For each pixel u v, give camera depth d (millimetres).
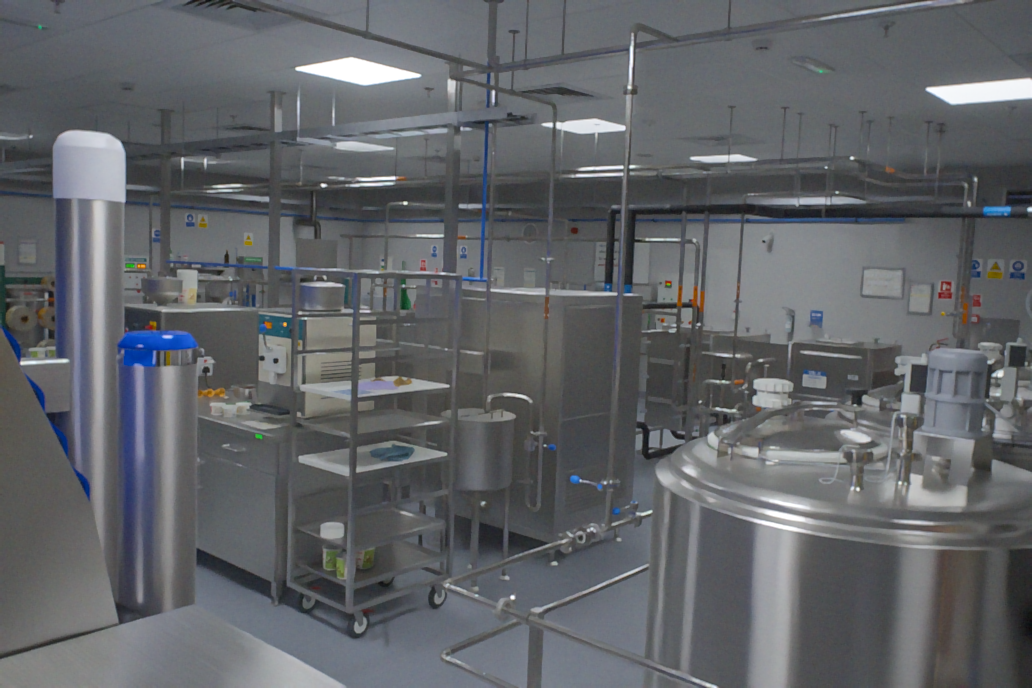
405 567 4234
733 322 10850
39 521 1040
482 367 5096
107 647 1055
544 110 6673
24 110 7710
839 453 2141
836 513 2014
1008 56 4532
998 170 8887
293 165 11542
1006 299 8888
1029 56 4488
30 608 1041
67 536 1066
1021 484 2250
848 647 1977
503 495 5271
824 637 1996
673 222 11339
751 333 10213
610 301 5250
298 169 12115
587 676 3759
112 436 2128
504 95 6134
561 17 4139
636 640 4141
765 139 7691
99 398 2094
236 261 13507
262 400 4672
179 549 1769
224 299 7711
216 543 4657
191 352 1759
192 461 1787
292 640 3995
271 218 6395
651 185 11530
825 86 5427
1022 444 2580
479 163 10473
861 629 1965
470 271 9634
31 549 1036
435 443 5413
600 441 5298
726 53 4702
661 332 8007
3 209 11073
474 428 4597
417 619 4283
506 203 13176
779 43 4453
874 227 9702
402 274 4016
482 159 10056
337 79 5807
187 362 1749
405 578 4824
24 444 1020
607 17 4108
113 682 971
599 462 5310
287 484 4333
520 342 5134
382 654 3890
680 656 2281
